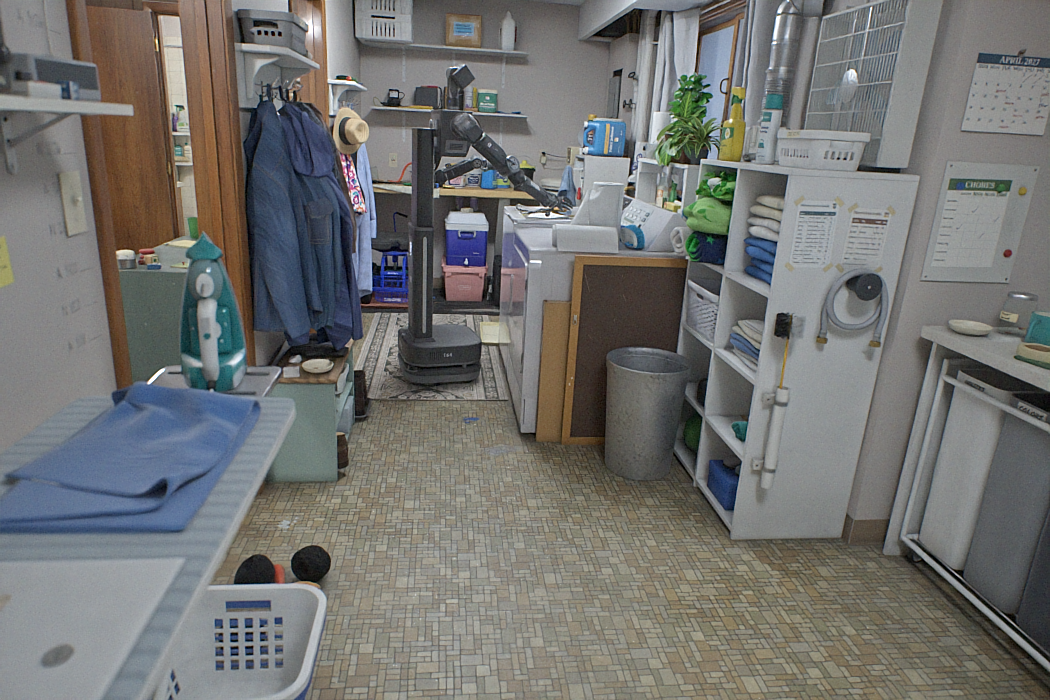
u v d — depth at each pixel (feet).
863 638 6.692
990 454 6.881
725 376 9.000
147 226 16.285
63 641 2.134
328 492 8.806
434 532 8.059
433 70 18.644
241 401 3.725
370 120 18.849
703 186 9.189
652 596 7.138
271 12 7.392
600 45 18.931
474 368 12.652
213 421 3.520
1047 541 6.155
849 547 8.221
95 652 2.091
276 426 3.735
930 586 7.560
